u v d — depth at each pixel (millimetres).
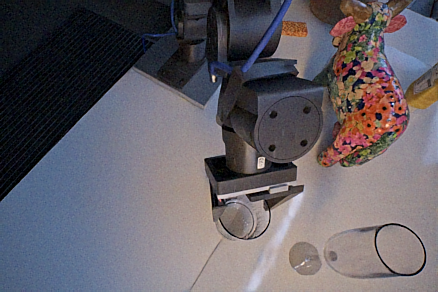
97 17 1835
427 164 531
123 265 447
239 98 233
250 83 227
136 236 467
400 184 513
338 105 460
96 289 431
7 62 1661
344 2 397
